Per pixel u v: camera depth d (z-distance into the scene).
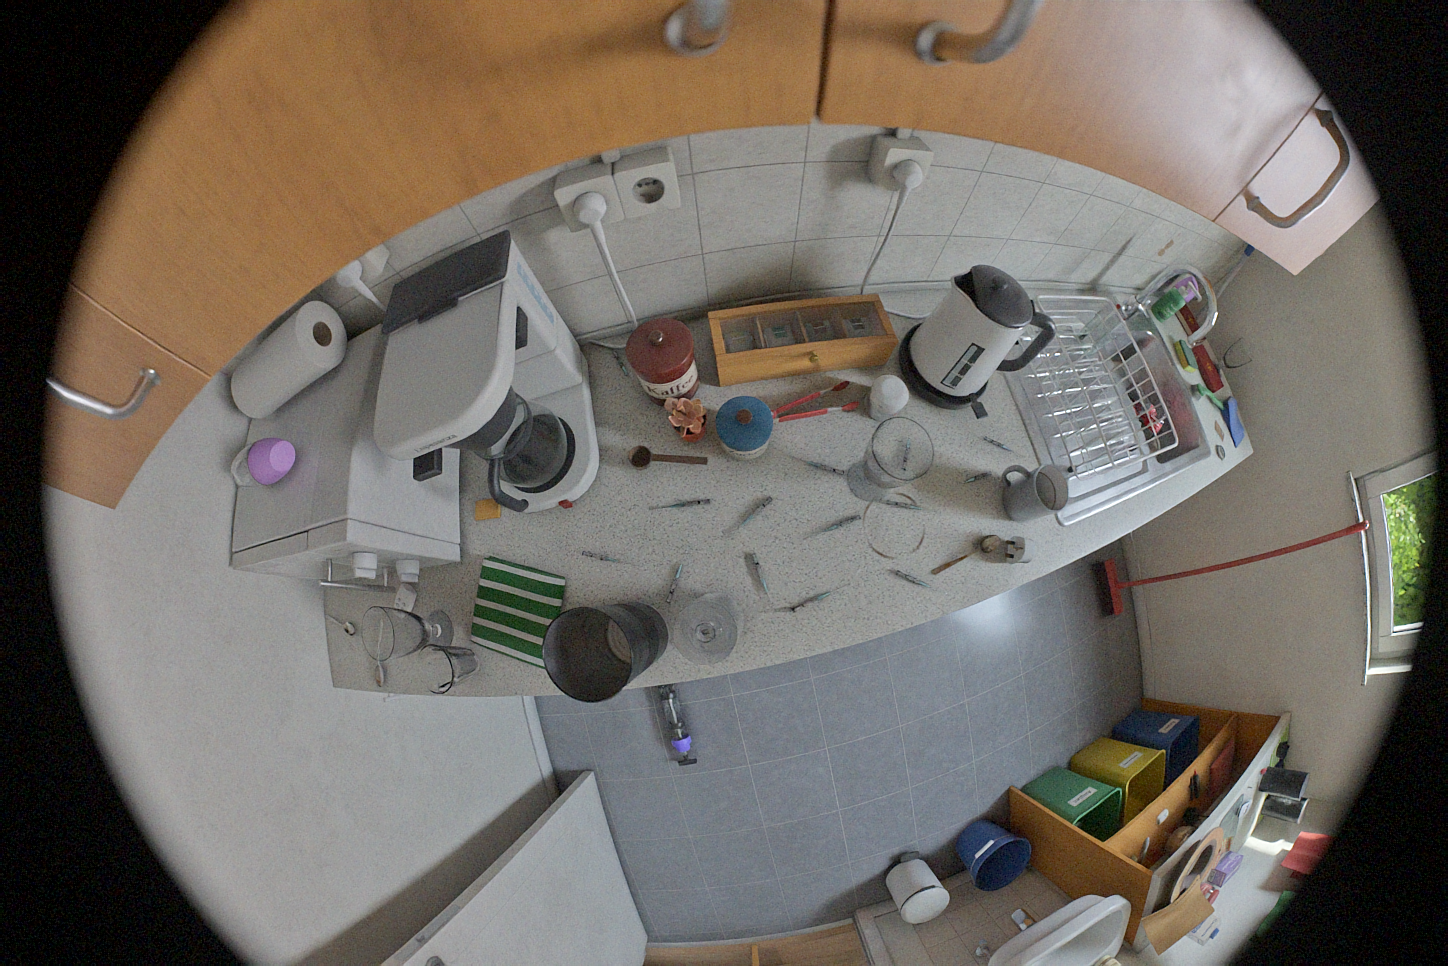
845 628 0.547
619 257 0.526
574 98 0.093
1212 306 0.424
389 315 0.349
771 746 1.265
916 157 0.381
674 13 0.070
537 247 0.461
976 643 1.346
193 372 0.091
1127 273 0.672
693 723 1.296
